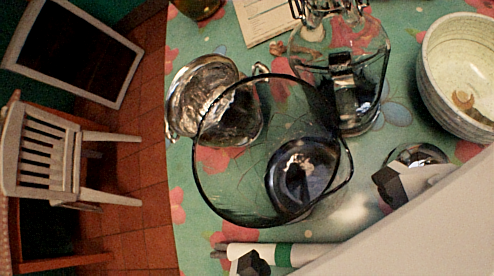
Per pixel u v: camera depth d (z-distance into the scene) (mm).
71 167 947
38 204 1376
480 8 211
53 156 1063
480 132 161
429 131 243
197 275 331
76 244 1617
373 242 65
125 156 1414
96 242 1511
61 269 1500
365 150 266
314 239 282
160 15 1399
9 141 588
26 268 843
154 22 1413
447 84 218
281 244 274
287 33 296
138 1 1240
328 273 67
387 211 258
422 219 60
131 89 1432
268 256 273
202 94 283
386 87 258
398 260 55
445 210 57
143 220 1343
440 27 170
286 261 265
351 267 63
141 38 1445
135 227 1366
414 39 245
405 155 212
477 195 53
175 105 241
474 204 52
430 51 199
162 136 1309
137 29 1476
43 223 1404
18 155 639
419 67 181
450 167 79
